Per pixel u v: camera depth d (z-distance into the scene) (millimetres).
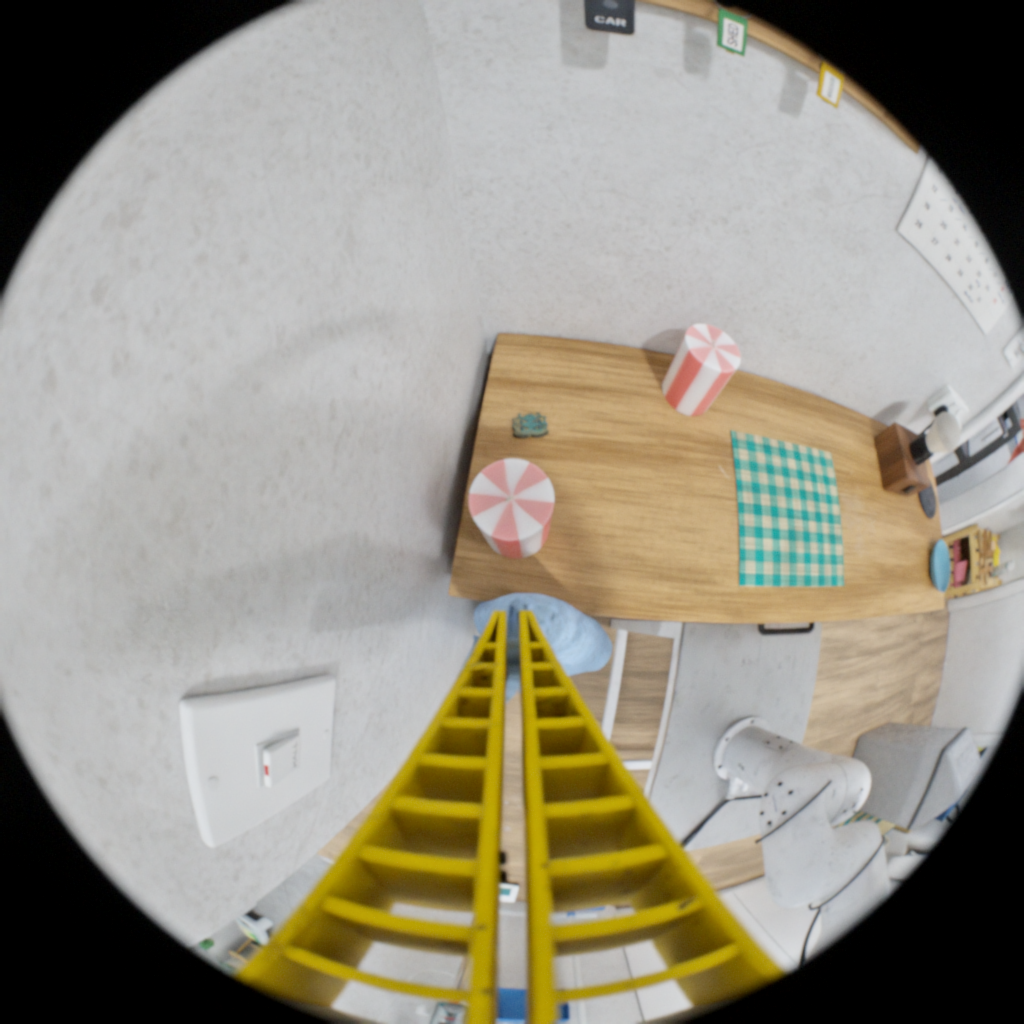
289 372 131
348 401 185
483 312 449
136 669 58
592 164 219
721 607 356
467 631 644
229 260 78
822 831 123
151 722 58
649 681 1041
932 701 701
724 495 392
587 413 432
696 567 371
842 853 81
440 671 464
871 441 395
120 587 57
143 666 62
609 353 457
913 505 354
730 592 359
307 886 772
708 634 516
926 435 275
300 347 134
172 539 80
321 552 176
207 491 96
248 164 60
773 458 398
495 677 76
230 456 106
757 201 196
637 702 1024
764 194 184
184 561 86
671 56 77
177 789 57
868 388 357
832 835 110
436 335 303
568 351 461
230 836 67
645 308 391
